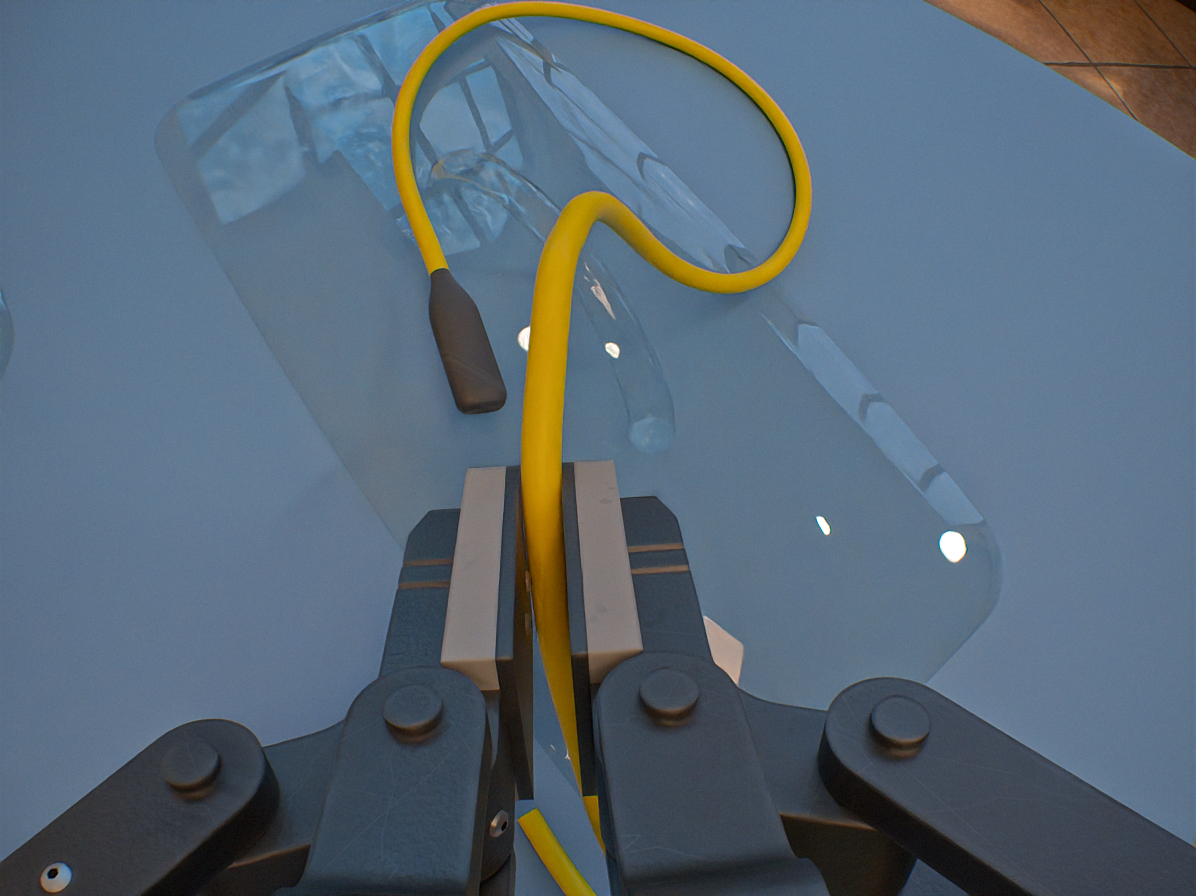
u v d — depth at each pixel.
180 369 0.189
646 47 0.257
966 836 0.051
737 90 0.254
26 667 0.156
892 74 0.270
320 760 0.065
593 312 0.211
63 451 0.177
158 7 0.241
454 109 0.234
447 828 0.054
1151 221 0.264
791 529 0.194
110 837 0.052
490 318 0.206
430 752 0.060
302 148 0.221
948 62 0.280
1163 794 0.177
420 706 0.063
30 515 0.169
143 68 0.229
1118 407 0.224
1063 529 0.205
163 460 0.180
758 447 0.202
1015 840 0.050
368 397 0.193
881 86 0.266
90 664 0.159
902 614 0.189
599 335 0.208
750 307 0.218
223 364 0.191
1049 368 0.226
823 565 0.191
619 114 0.242
